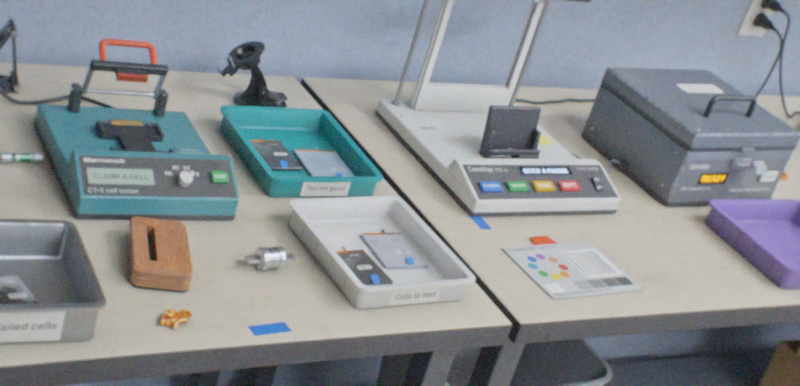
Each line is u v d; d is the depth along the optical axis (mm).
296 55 2215
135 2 2026
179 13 2071
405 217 1825
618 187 2179
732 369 3137
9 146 1746
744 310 1929
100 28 2022
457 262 1731
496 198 1942
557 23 2454
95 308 1399
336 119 2118
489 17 2369
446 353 1749
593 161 2107
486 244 1875
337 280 1660
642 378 2988
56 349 1402
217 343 1488
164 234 1607
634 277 1913
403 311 1656
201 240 1671
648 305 1850
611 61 2572
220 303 1559
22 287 1465
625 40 2560
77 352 1407
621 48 2566
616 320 1800
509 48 2431
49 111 1782
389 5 2252
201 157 1724
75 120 1781
